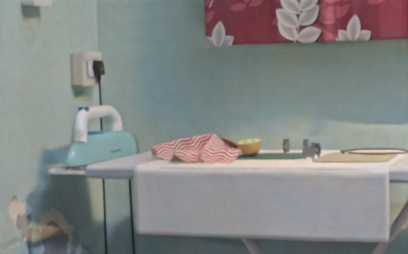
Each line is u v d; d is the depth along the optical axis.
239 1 2.199
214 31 2.231
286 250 2.316
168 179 1.914
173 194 1.913
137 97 2.447
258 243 2.345
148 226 1.941
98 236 2.475
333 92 2.238
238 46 2.325
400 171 1.727
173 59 2.398
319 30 2.124
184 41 2.382
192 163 1.962
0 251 2.029
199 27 2.362
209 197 1.883
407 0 2.036
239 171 1.854
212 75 2.359
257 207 1.843
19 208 2.108
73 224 2.347
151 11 2.412
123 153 2.223
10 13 2.076
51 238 2.241
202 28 2.359
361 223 1.762
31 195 2.159
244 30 2.197
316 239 1.799
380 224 1.747
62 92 2.302
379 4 2.061
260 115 2.316
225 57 2.341
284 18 2.153
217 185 1.873
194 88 2.381
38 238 2.185
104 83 2.482
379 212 1.746
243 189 1.852
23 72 2.130
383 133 2.197
